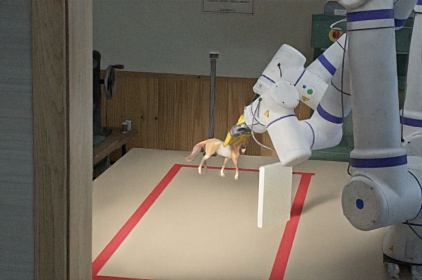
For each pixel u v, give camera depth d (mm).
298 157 2930
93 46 5344
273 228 3187
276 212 3226
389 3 2631
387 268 2841
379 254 2963
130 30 5289
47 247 1906
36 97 1842
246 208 3409
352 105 2692
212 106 4158
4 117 1875
